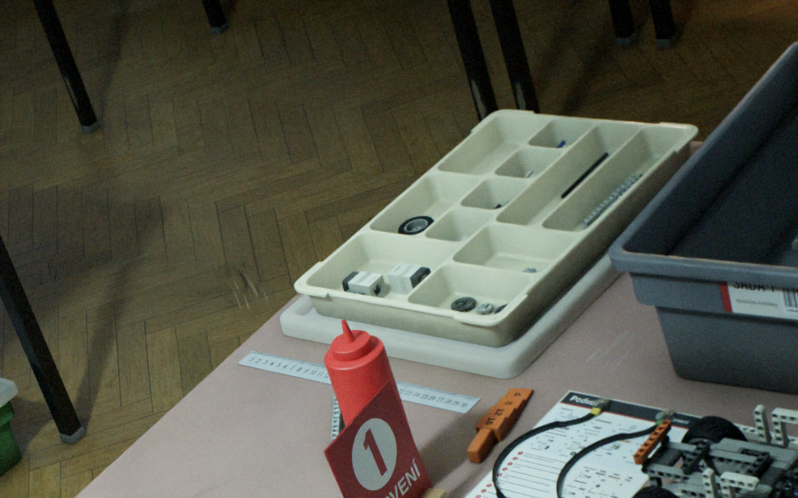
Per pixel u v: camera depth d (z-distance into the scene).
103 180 4.415
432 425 1.870
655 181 2.043
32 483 3.441
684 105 3.792
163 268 3.955
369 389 1.711
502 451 1.784
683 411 1.755
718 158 1.839
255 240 3.922
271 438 1.946
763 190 1.891
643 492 1.591
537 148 2.155
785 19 3.956
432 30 4.500
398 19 4.620
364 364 1.698
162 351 3.674
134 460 1.997
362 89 4.355
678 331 1.756
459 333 1.945
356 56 4.520
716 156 1.836
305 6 4.888
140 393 3.573
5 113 4.966
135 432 3.466
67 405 3.474
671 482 1.613
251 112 4.453
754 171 1.874
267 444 1.939
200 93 4.646
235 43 4.837
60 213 4.345
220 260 3.901
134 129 4.599
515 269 2.028
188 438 1.998
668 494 1.582
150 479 1.958
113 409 3.558
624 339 1.882
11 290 3.332
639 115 3.819
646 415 1.767
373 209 3.863
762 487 1.543
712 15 4.082
